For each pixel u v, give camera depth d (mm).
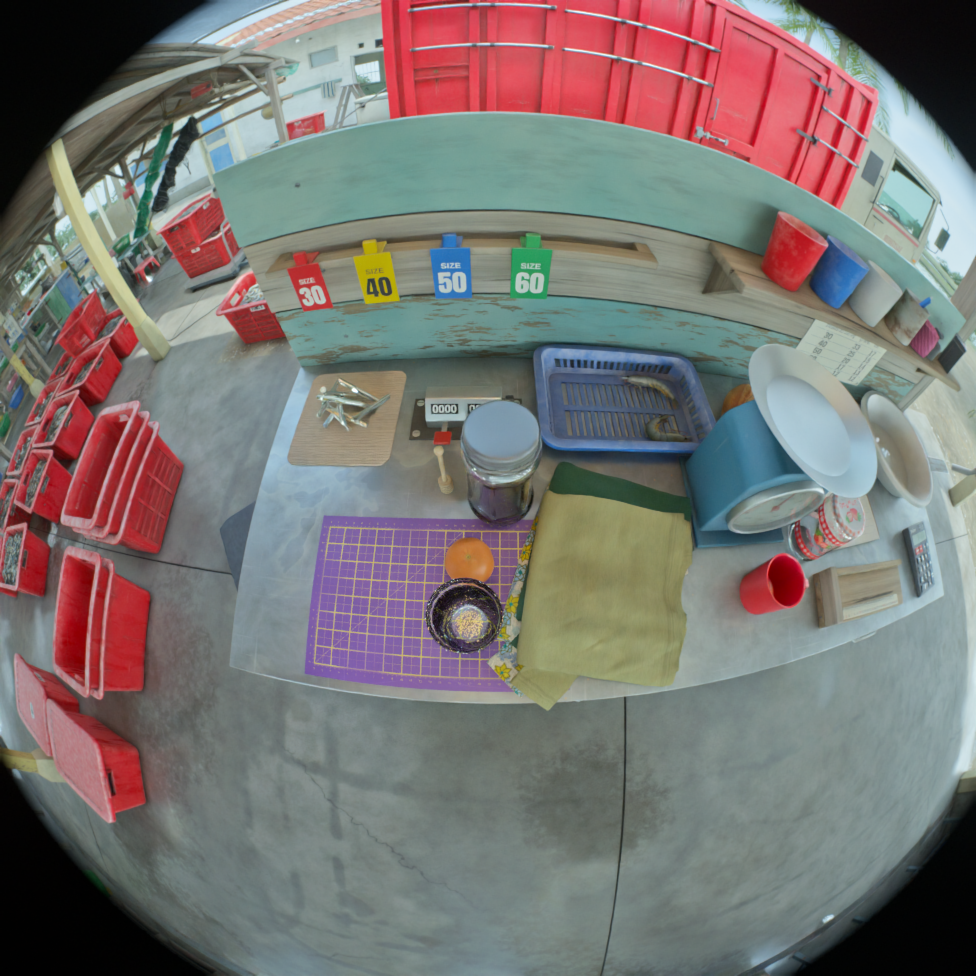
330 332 618
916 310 324
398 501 563
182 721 977
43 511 1142
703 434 631
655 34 852
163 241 3311
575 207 418
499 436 406
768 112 1115
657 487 581
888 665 1065
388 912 698
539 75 1257
